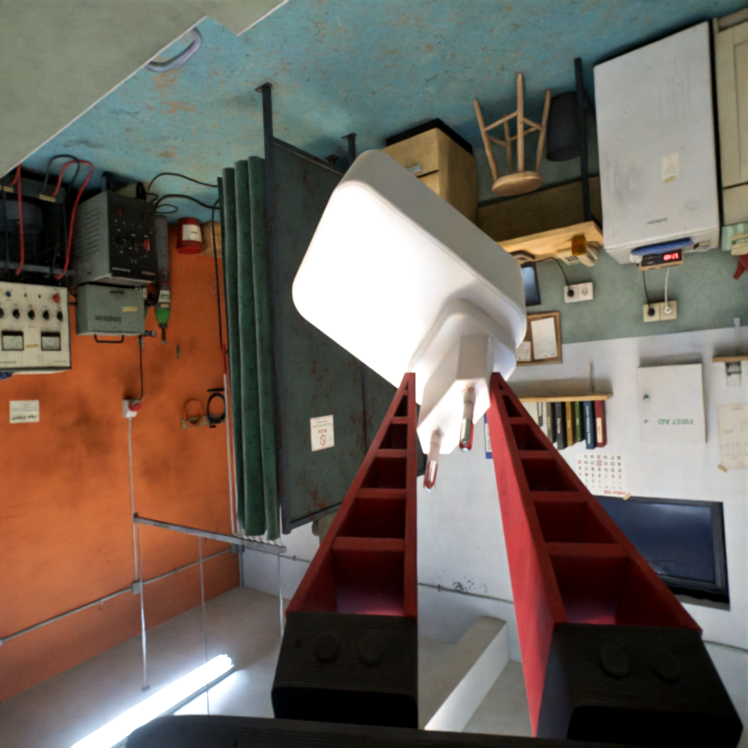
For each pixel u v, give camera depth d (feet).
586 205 8.587
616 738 0.255
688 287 9.411
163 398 15.135
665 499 10.159
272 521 8.530
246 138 10.625
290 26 7.365
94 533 13.247
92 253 11.697
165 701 10.467
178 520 15.322
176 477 15.350
